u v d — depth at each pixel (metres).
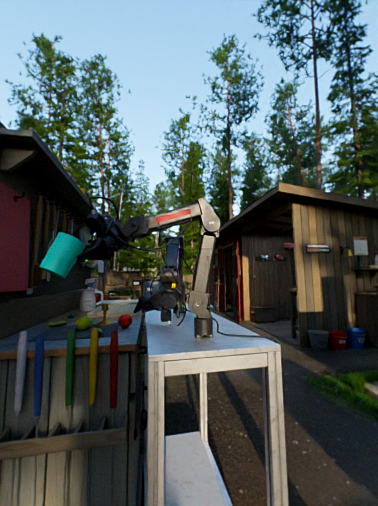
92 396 0.741
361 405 2.026
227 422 1.827
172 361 0.610
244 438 1.643
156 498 0.573
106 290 8.734
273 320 5.797
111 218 0.800
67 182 1.239
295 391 2.306
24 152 0.894
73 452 0.748
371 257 4.175
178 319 1.118
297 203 4.029
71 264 0.630
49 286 1.306
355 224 4.190
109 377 0.790
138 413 0.867
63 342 0.830
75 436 0.685
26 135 0.836
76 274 1.784
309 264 3.943
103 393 0.782
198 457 1.125
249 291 6.151
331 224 4.103
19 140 0.862
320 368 2.876
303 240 3.972
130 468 0.776
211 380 2.579
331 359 3.181
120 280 9.314
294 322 4.323
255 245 6.321
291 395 2.229
